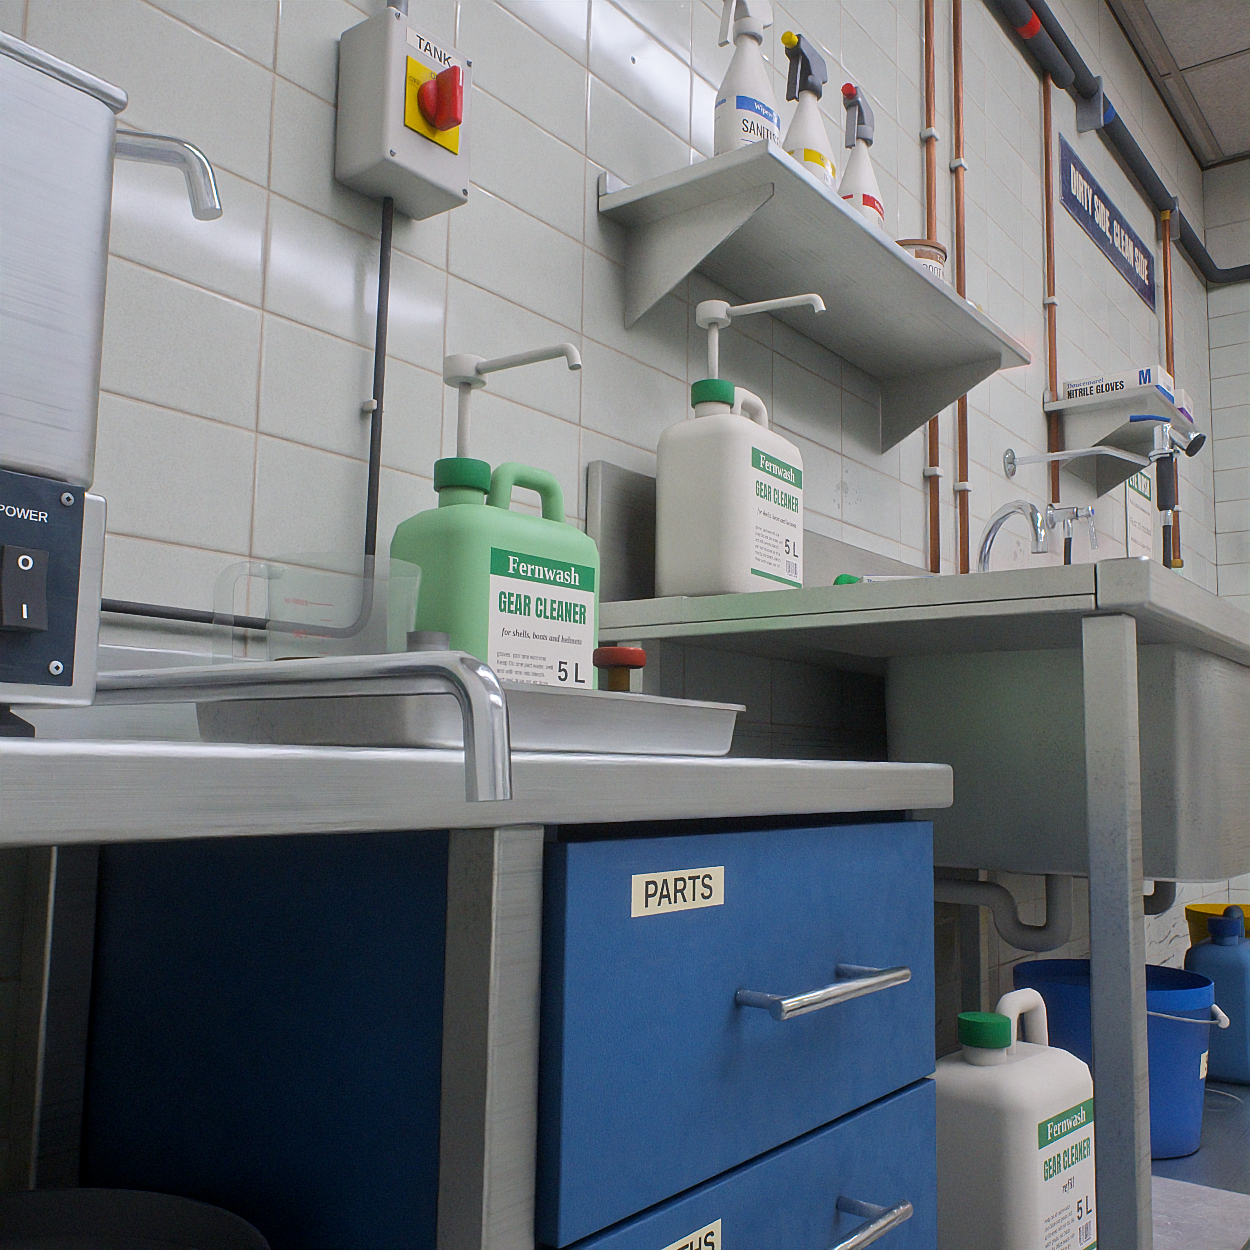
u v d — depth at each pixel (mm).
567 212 1408
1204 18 3484
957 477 2325
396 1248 644
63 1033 826
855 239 1513
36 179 481
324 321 1113
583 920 607
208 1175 749
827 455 1898
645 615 1335
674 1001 666
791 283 1654
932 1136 925
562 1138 586
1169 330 3640
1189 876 1406
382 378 1138
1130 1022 1010
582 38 1448
